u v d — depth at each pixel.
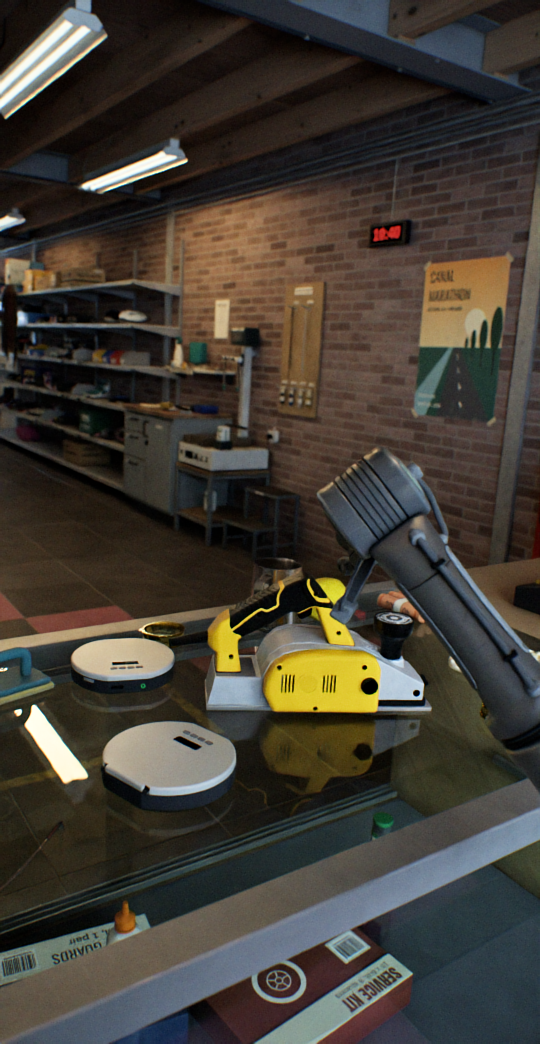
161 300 7.096
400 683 0.972
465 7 2.919
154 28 3.736
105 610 4.099
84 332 8.345
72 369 9.182
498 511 4.000
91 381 8.702
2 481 7.649
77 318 7.932
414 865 0.681
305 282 5.264
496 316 3.945
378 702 0.973
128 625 1.220
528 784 0.822
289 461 5.580
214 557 5.290
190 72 4.318
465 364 4.138
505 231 3.867
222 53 4.017
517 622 1.348
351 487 0.628
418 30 3.145
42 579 4.570
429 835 0.722
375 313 4.703
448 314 4.212
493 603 1.449
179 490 5.941
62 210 8.326
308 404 5.260
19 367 10.949
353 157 4.771
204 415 6.012
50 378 8.913
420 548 0.614
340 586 1.276
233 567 5.070
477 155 3.974
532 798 0.795
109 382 7.786
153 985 0.541
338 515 0.625
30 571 4.714
